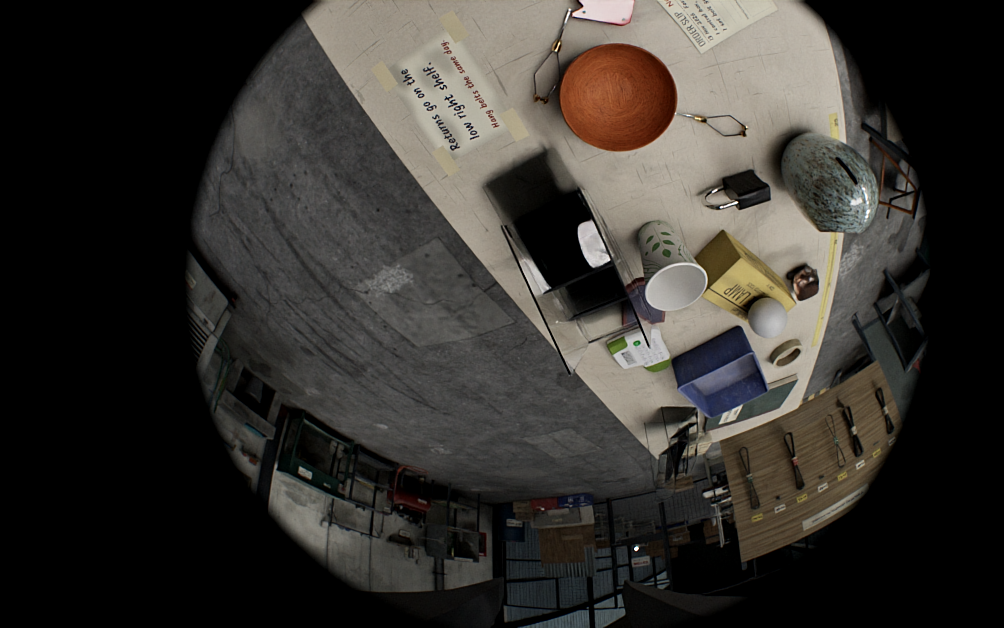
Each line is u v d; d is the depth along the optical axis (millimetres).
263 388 2767
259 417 2328
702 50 299
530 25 285
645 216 460
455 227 460
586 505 5271
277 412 2632
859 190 253
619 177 419
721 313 608
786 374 822
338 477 3394
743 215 459
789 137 367
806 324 661
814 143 306
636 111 345
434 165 395
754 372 769
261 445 2478
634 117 348
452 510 4949
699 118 353
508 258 501
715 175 416
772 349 716
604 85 331
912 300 1613
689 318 611
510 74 325
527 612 4777
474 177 411
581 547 5036
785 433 1996
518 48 304
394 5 244
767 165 400
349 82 301
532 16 278
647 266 414
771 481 1801
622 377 737
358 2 227
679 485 5001
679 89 337
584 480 4486
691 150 392
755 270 441
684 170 412
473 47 298
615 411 857
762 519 1624
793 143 347
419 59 299
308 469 2639
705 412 751
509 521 5505
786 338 691
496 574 4833
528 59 314
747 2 241
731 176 410
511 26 285
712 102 345
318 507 2785
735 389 781
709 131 373
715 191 420
